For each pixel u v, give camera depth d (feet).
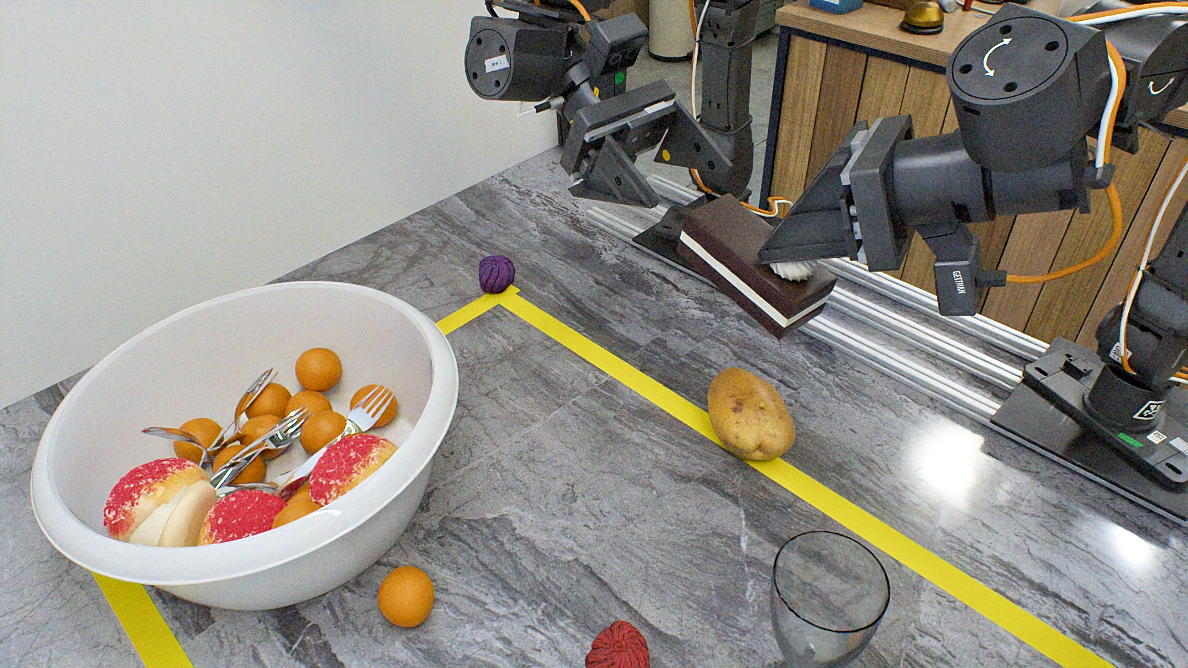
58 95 2.717
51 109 2.721
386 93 3.646
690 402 2.953
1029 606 2.273
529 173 4.369
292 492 2.431
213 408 2.874
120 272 3.132
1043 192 1.485
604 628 2.152
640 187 2.088
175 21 2.879
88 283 3.062
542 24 2.233
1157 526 2.470
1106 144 1.385
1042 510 2.529
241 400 2.455
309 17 3.230
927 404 2.908
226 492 2.458
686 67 12.550
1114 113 1.353
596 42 2.086
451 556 2.462
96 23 2.705
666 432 2.839
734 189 3.364
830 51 5.654
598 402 2.968
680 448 2.779
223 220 3.346
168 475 2.157
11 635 2.299
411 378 2.829
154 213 3.126
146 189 3.064
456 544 2.496
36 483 2.146
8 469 2.797
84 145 2.842
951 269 1.677
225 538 2.155
